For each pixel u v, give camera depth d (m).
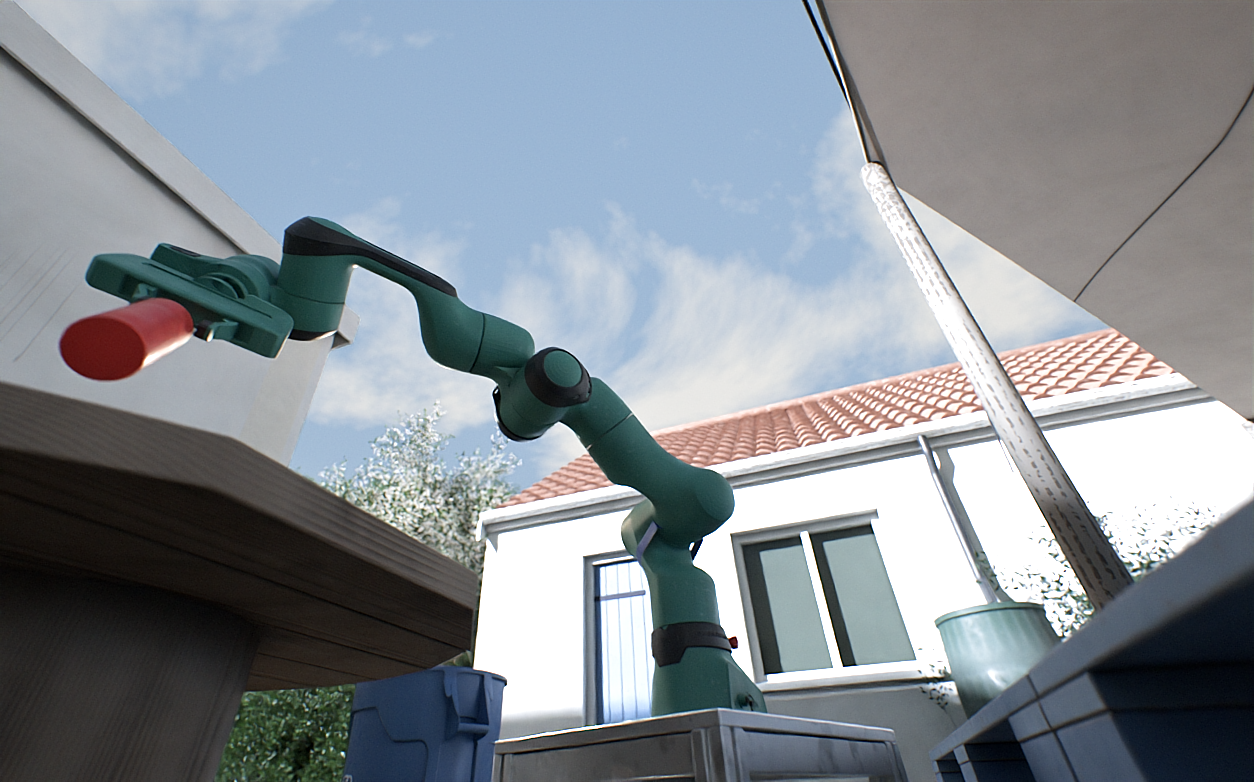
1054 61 1.598
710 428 7.513
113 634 0.483
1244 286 2.279
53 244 2.092
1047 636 2.871
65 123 2.237
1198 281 2.309
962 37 1.586
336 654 0.752
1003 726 0.646
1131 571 3.300
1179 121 1.678
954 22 1.555
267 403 2.792
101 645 0.475
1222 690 0.333
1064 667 0.390
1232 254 2.127
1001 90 1.702
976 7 1.515
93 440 0.341
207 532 0.420
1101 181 1.938
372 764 1.951
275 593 0.539
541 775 0.704
